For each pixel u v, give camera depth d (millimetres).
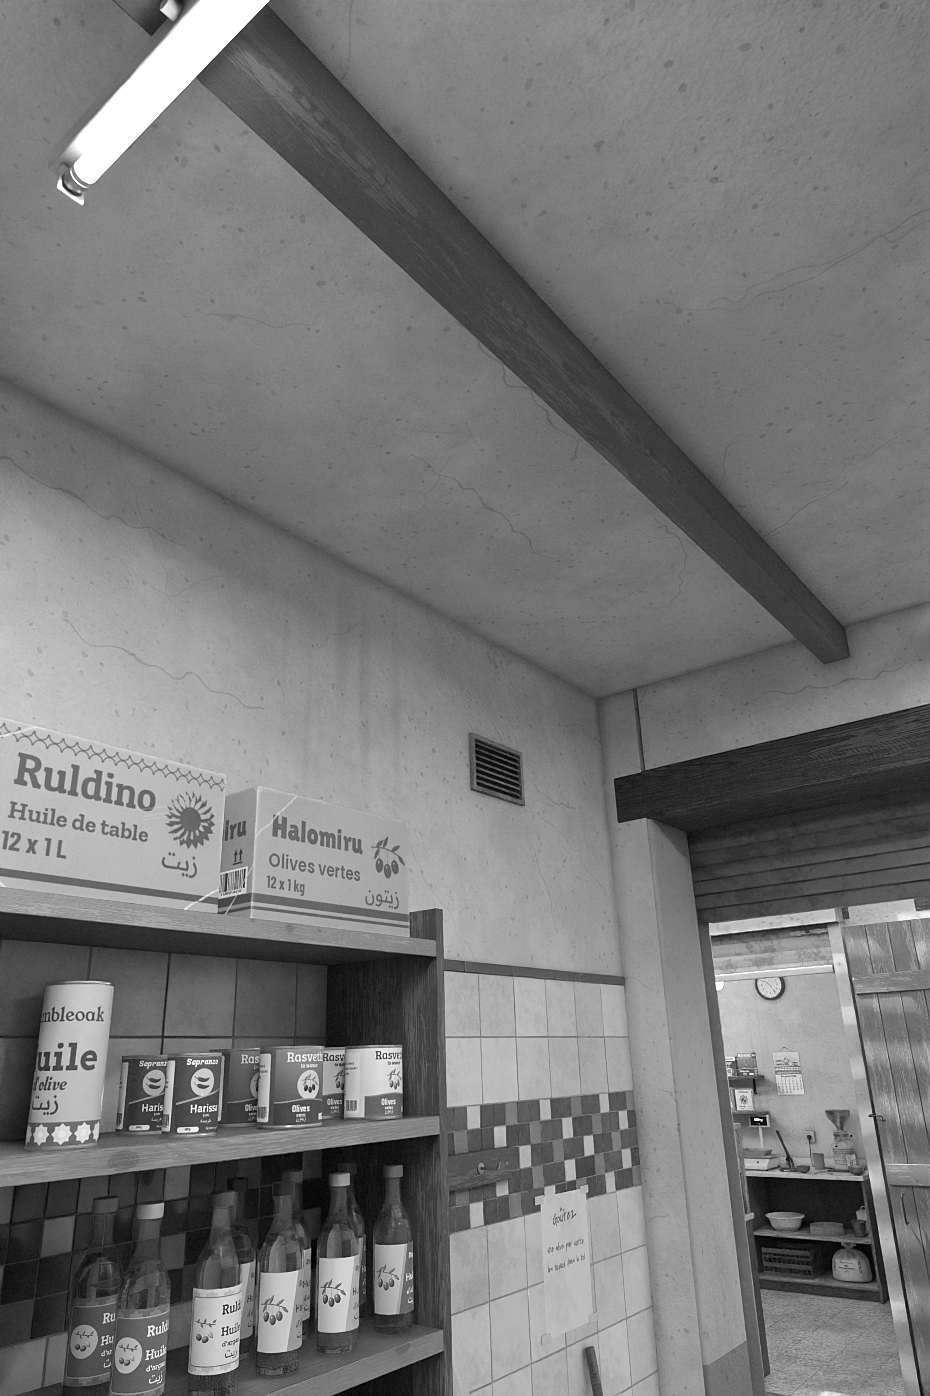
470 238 1307
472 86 1140
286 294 1442
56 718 1515
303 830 1526
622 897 2856
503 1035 2241
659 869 2834
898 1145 4669
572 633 2632
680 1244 2459
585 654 2772
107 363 1569
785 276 1438
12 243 1334
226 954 1607
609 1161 2468
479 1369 1894
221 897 1459
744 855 2964
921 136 1219
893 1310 4568
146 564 1743
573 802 2813
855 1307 6748
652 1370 2383
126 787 1277
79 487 1665
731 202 1308
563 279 1431
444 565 2249
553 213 1318
